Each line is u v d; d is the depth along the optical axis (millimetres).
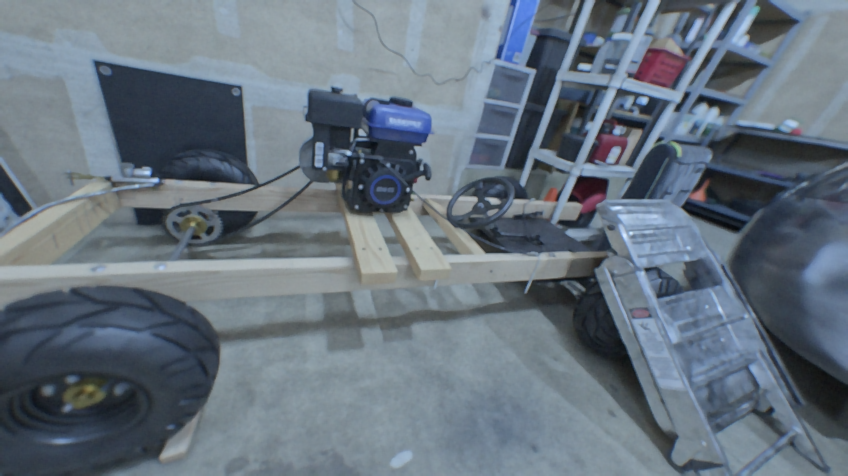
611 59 1368
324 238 1438
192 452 634
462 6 1414
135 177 954
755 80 2959
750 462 803
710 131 3027
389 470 663
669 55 1428
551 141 2237
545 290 1399
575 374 995
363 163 896
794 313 996
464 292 1272
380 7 1276
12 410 498
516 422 812
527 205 1554
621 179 2671
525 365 988
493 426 791
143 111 1114
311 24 1204
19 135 1036
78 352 453
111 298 508
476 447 738
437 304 1173
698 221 2944
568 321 1230
